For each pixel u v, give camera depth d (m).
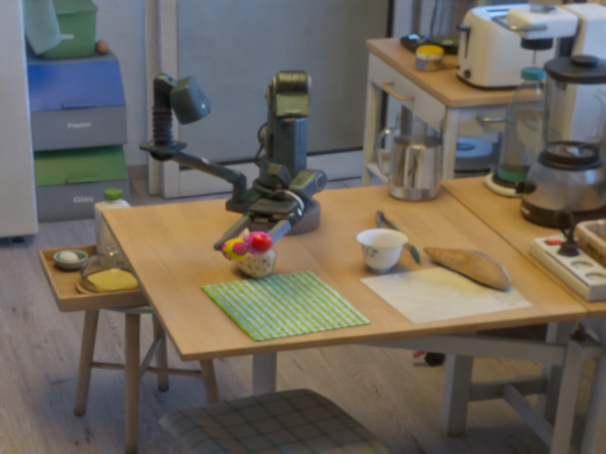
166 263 2.773
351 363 3.846
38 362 3.861
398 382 3.749
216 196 4.958
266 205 2.576
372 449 2.657
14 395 3.699
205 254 2.810
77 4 4.572
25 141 4.318
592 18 2.878
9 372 3.811
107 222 2.969
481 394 3.463
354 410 3.619
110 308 3.244
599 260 2.700
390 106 4.980
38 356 3.893
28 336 4.001
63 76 4.558
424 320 2.538
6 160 4.338
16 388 3.732
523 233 2.891
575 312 2.567
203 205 3.043
